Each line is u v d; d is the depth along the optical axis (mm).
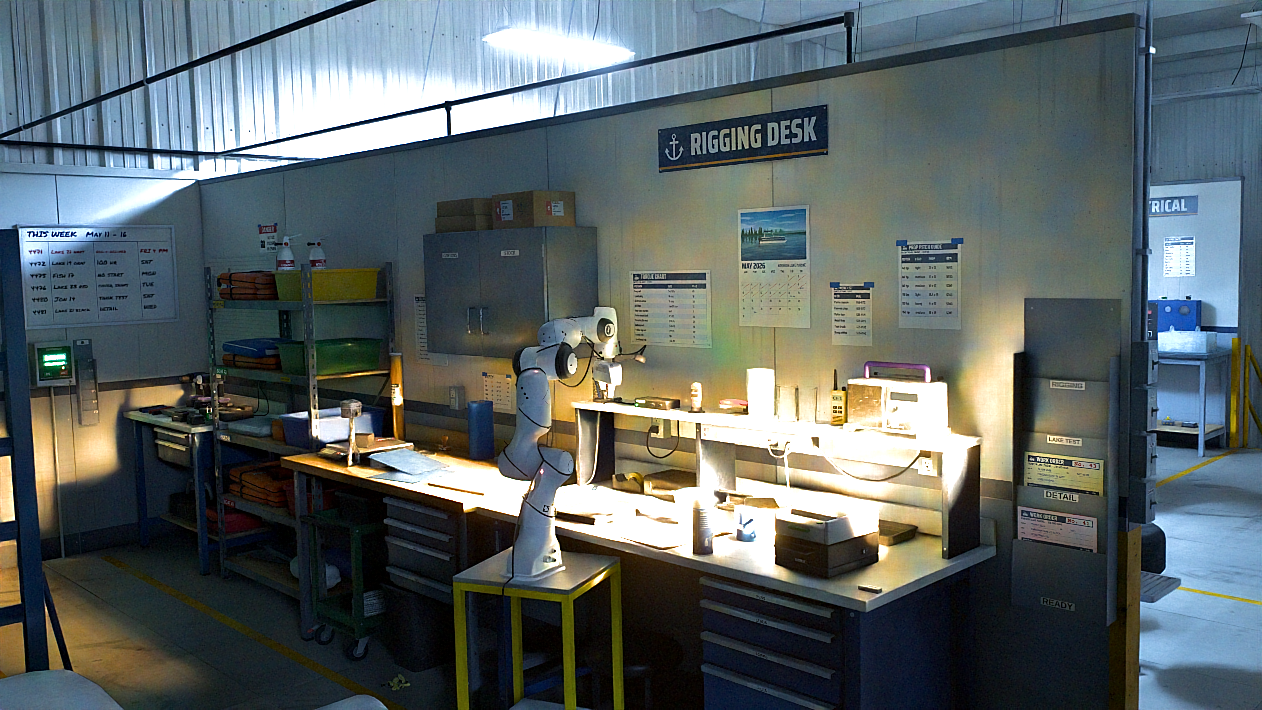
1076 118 2997
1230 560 6093
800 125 3670
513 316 4418
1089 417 3011
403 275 5539
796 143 3688
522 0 9199
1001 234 3182
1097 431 2998
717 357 4026
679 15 10593
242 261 6833
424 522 4266
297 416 5635
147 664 4869
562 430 4711
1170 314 9652
